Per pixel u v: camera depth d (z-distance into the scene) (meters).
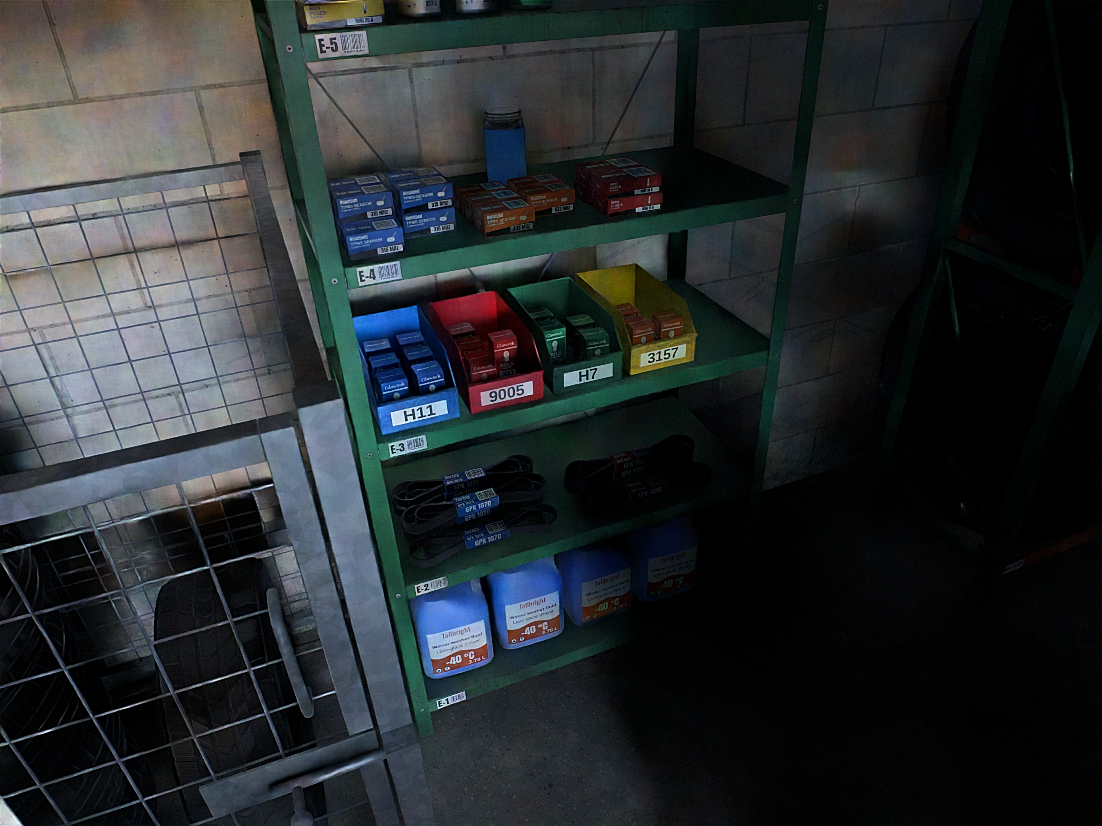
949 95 1.960
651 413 2.121
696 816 1.665
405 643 1.672
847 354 2.437
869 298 2.351
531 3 1.186
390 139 1.586
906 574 2.258
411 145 1.608
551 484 1.867
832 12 1.824
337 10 1.051
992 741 1.786
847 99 1.963
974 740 1.791
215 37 1.378
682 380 1.602
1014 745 1.775
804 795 1.695
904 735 1.811
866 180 2.119
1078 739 1.779
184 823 1.681
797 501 2.560
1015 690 1.903
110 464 0.636
